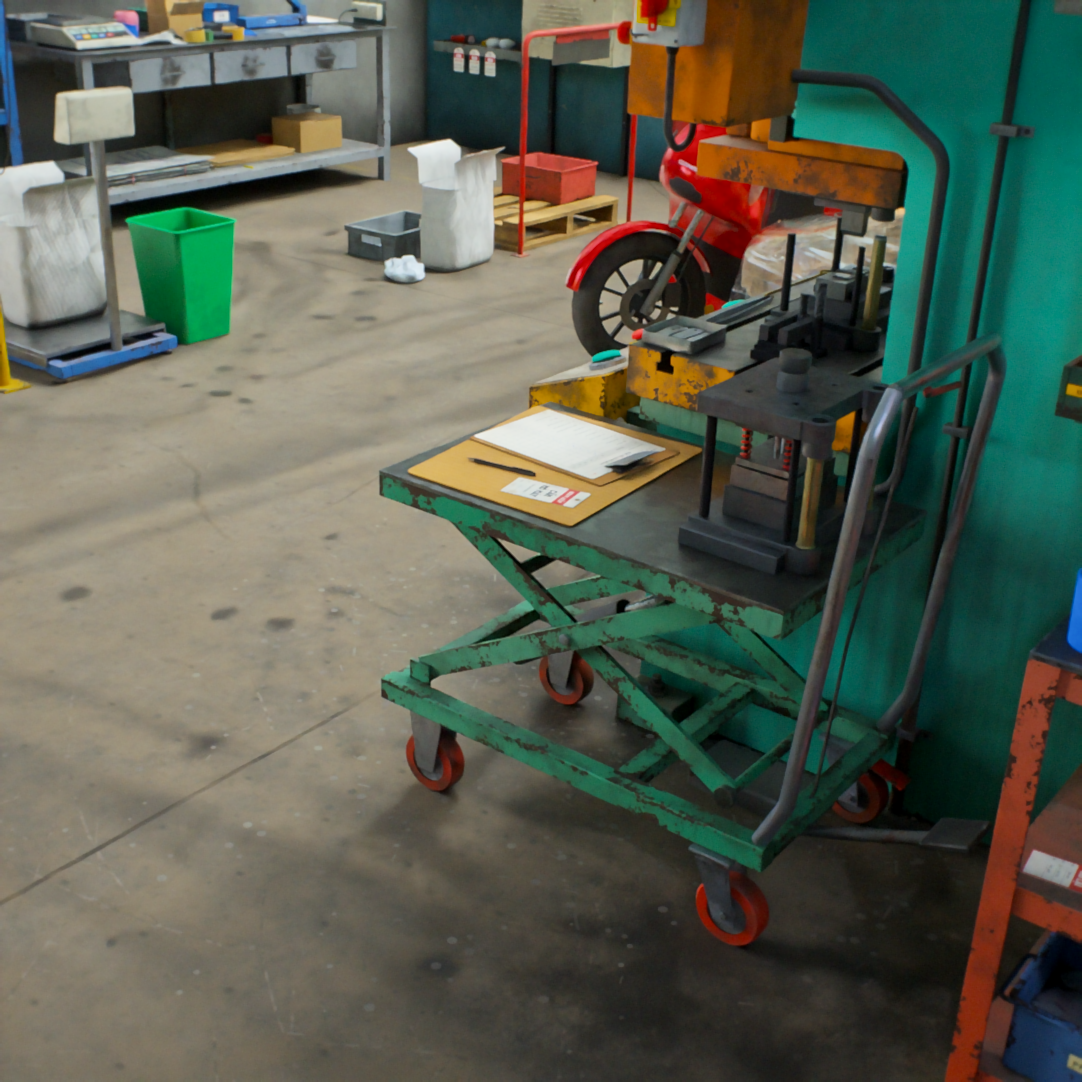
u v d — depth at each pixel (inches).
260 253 258.16
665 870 104.08
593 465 104.02
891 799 110.82
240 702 122.51
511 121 348.29
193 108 306.99
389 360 206.33
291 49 287.84
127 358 198.90
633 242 196.26
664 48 91.53
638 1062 87.34
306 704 122.59
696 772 97.81
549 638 101.12
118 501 158.96
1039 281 92.56
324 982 92.57
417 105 359.90
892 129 95.28
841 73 93.69
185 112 305.67
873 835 94.03
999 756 105.21
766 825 92.05
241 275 244.48
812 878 103.84
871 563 88.37
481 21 344.39
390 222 267.36
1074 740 101.19
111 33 258.80
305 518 156.64
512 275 250.59
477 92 351.72
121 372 197.65
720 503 95.55
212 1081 84.83
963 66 91.19
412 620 136.66
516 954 95.56
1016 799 72.29
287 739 117.67
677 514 97.62
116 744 116.15
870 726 106.47
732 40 88.53
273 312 225.66
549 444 107.44
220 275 209.63
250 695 123.57
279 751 116.07
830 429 86.05
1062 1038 76.51
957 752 107.25
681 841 107.23
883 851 106.99
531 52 326.06
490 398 193.36
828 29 95.77
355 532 153.86
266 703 122.51
